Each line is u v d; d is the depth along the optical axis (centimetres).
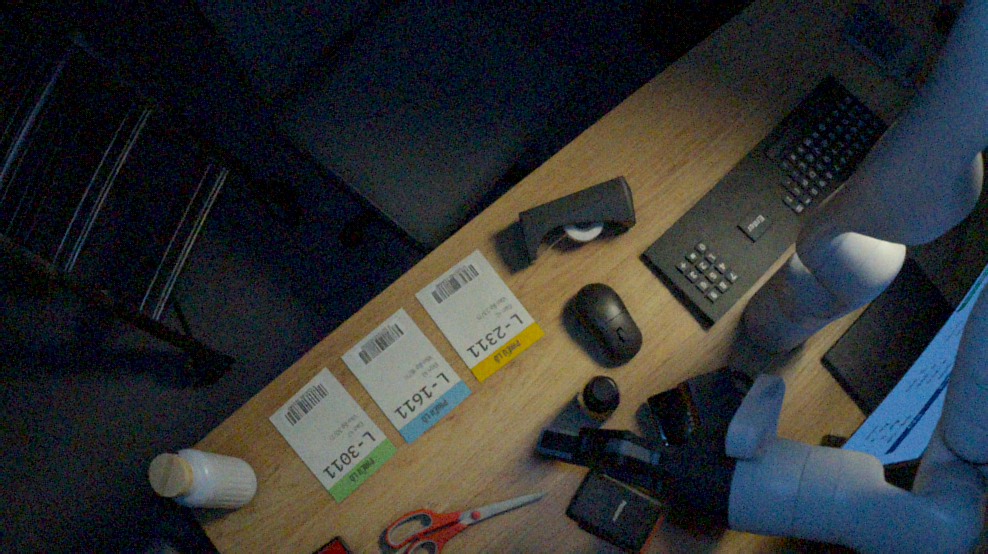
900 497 43.7
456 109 142.3
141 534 165.2
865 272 68.1
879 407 82.6
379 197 138.3
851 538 46.5
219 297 182.2
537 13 202.1
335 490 95.6
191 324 180.5
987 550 16.3
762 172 104.7
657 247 102.3
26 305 184.2
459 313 101.9
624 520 78.6
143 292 152.7
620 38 198.6
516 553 92.5
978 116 34.1
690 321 100.3
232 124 196.4
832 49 112.0
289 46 135.1
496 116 140.5
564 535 92.9
